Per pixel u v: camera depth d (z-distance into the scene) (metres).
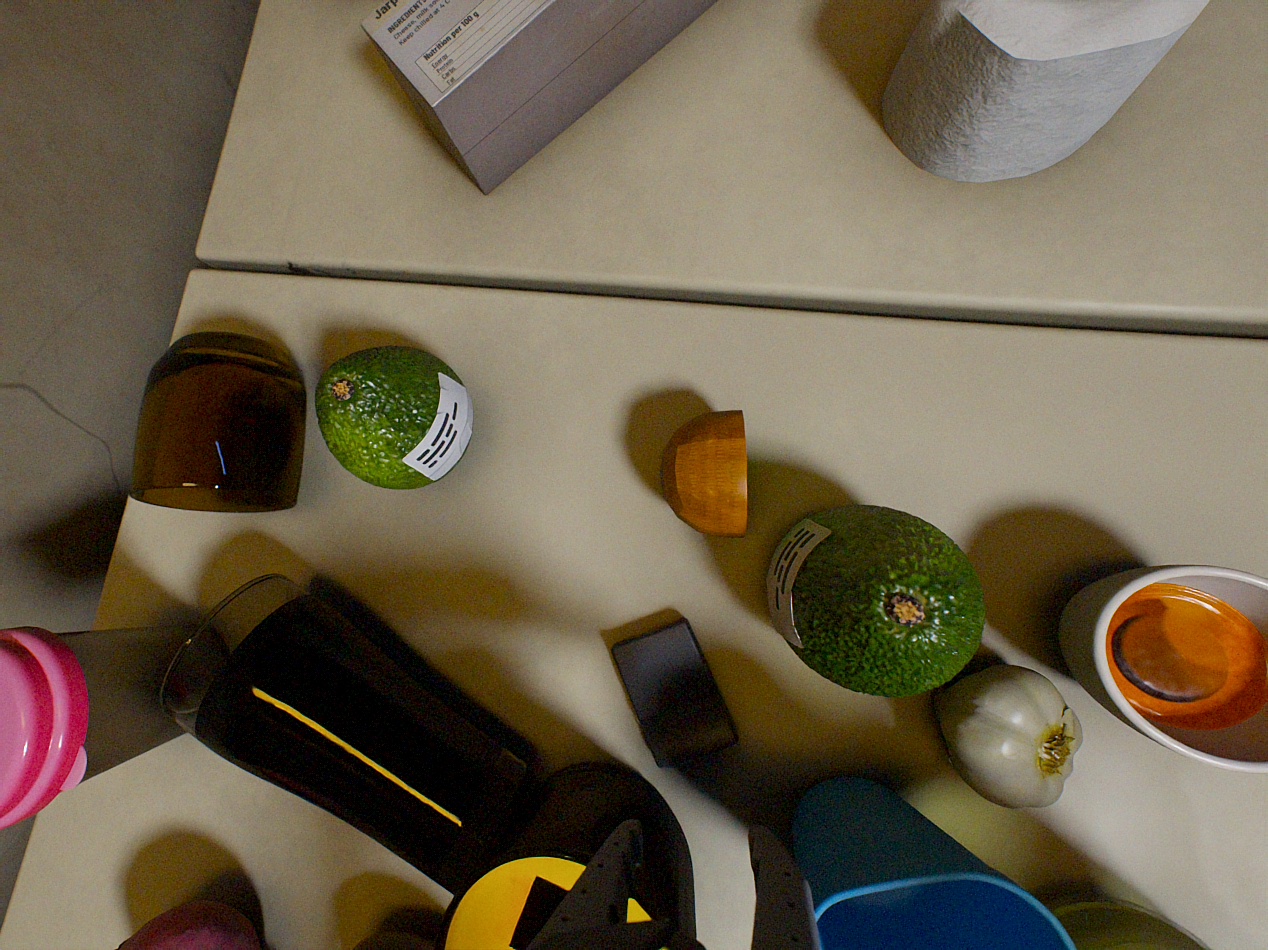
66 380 0.421
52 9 0.384
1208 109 0.260
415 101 0.323
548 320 0.325
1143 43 0.210
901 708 0.252
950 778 0.244
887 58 0.300
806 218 0.297
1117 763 0.232
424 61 0.283
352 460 0.266
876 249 0.286
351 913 0.300
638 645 0.273
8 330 0.384
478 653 0.305
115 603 0.371
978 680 0.221
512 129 0.318
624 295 0.334
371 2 0.398
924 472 0.265
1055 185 0.270
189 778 0.337
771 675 0.268
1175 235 0.255
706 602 0.280
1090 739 0.235
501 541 0.312
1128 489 0.245
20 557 0.410
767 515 0.279
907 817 0.201
